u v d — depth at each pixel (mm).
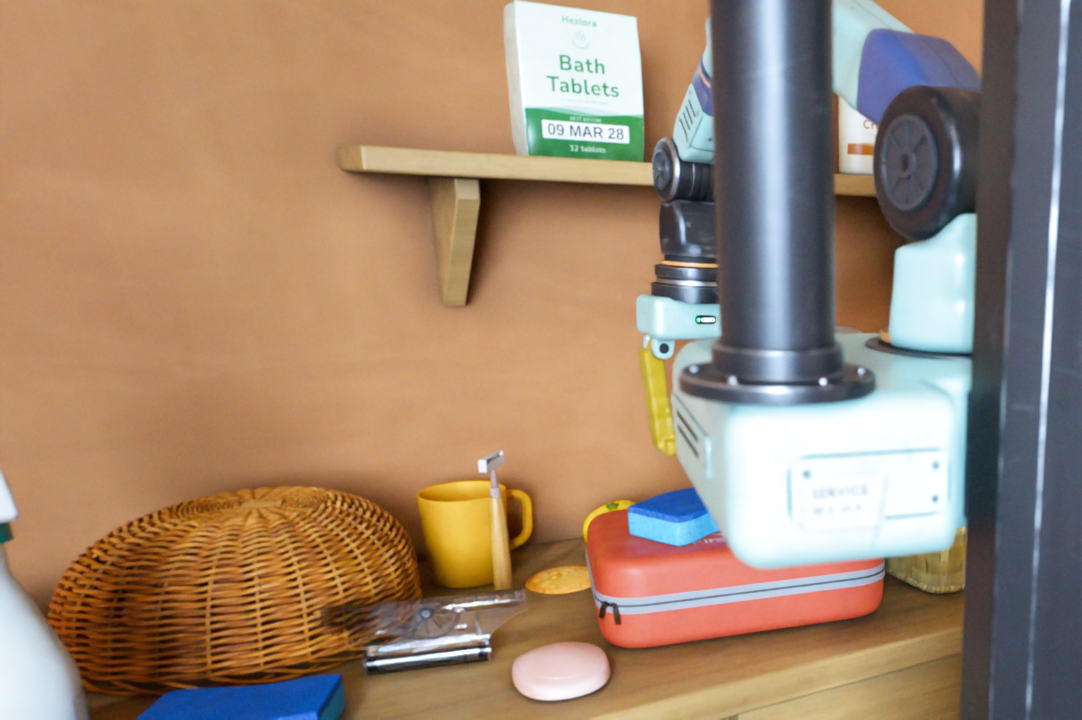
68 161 884
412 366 1044
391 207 1002
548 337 1112
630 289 1151
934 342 595
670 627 886
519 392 1108
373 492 1049
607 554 882
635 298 1156
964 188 571
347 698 793
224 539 816
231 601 798
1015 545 487
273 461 995
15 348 892
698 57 1137
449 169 880
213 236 934
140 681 792
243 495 901
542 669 807
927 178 576
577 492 1168
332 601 837
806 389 445
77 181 888
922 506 483
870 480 469
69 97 879
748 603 909
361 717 766
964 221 582
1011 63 440
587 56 963
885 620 972
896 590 1049
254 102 930
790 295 450
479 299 1065
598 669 821
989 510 495
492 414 1097
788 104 430
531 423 1122
